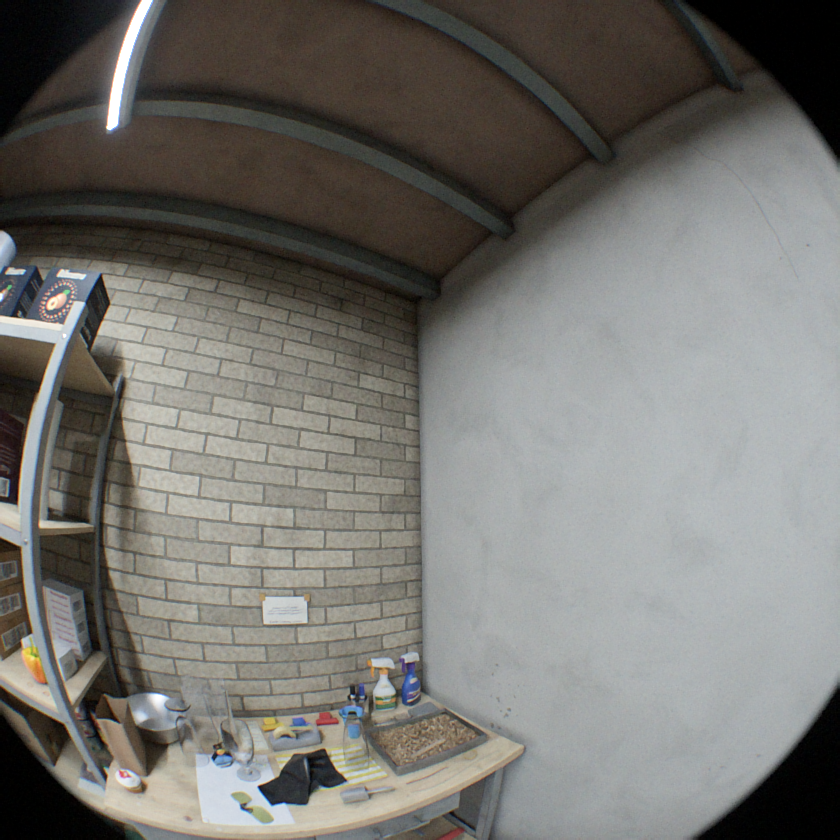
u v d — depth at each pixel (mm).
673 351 515
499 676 731
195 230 937
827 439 176
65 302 414
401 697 907
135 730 255
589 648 543
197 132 531
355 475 1130
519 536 816
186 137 531
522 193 896
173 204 745
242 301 1044
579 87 439
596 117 525
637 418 584
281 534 927
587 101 479
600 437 662
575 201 754
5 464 287
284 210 952
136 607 581
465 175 848
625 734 350
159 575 665
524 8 211
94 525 563
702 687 265
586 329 726
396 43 381
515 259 980
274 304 1118
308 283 1228
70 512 528
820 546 149
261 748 475
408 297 1512
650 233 546
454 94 551
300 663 811
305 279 1224
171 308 875
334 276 1312
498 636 784
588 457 682
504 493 895
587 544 636
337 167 804
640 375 586
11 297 270
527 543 788
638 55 226
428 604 1090
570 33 255
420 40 372
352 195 927
